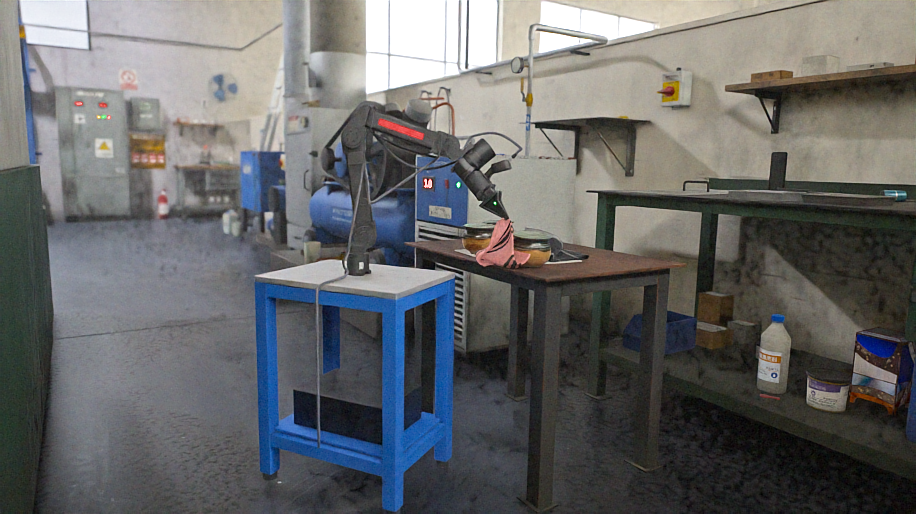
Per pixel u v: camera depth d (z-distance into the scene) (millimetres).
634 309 3109
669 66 2841
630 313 3133
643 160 3003
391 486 1473
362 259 1602
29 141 8049
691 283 2808
